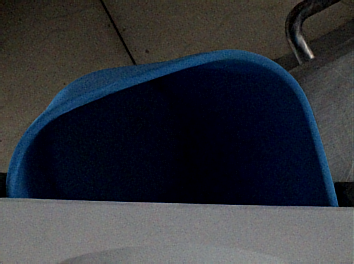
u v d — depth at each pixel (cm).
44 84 125.3
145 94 24.9
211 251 6.9
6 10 124.5
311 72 36.4
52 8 123.6
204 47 121.6
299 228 11.5
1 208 12.0
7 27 124.9
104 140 24.8
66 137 24.6
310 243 11.0
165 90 24.6
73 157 24.7
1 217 11.6
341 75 36.2
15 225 11.3
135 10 122.1
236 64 16.2
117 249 7.0
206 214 12.1
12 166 14.6
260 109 18.0
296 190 17.7
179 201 24.5
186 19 121.3
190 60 15.1
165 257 6.7
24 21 124.4
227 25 120.7
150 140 25.2
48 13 123.8
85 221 11.6
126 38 122.8
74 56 124.2
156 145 25.2
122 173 25.1
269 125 17.9
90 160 24.8
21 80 125.7
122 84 14.8
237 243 10.9
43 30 124.2
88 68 124.2
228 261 6.7
